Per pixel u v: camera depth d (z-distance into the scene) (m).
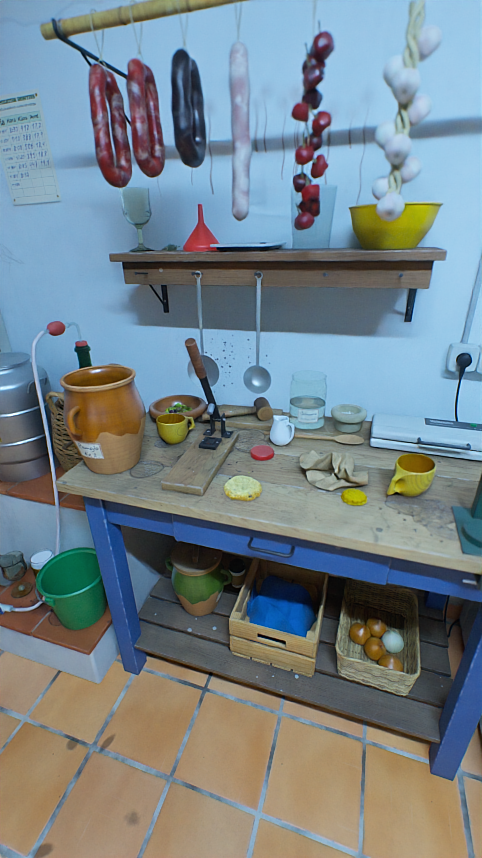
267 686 1.202
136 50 1.086
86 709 1.295
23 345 1.657
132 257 1.098
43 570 1.331
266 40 0.992
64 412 0.977
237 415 1.291
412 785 1.100
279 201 1.136
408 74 0.655
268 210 1.155
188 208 1.221
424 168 1.004
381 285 0.964
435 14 0.883
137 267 1.138
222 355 1.397
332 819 1.040
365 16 0.919
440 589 0.857
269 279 1.039
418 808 1.056
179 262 1.094
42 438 1.473
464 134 0.953
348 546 0.820
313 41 0.693
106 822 1.044
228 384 1.439
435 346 1.173
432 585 0.859
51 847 1.003
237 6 0.981
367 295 1.171
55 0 1.094
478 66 0.897
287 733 1.221
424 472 0.948
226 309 1.321
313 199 0.798
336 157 1.050
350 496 0.913
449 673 1.226
